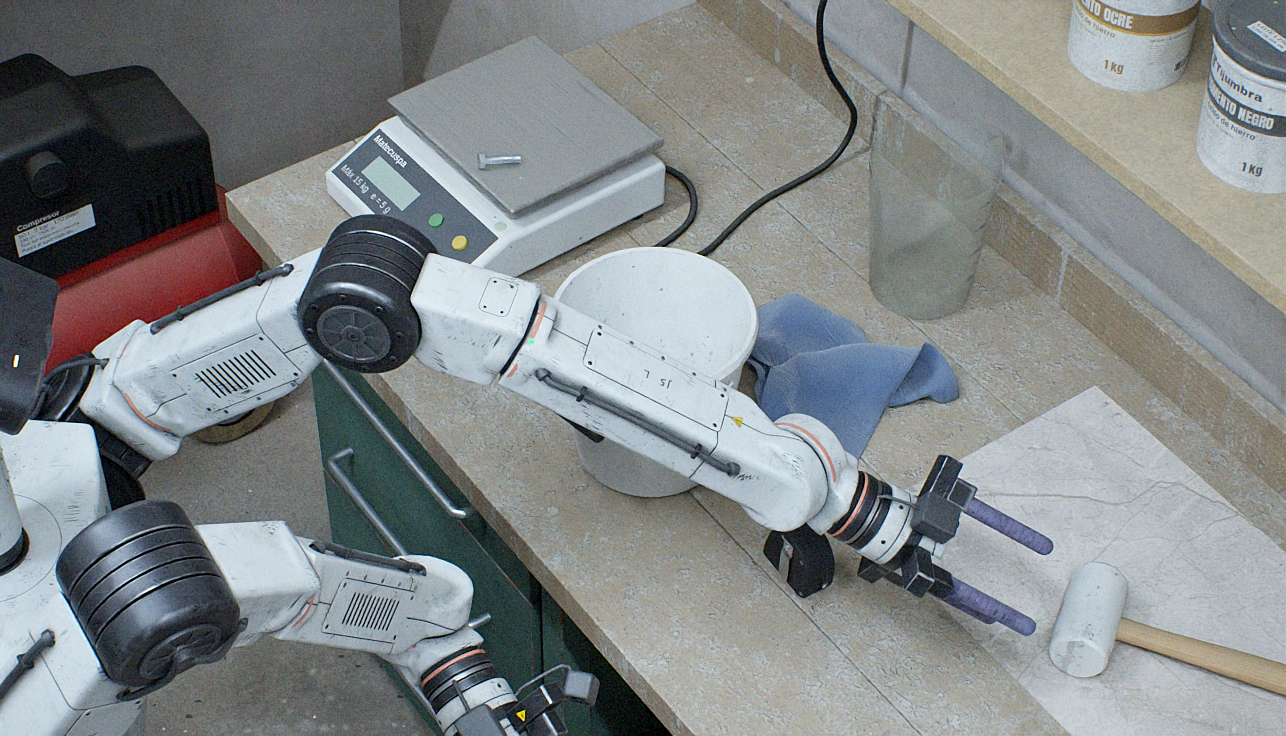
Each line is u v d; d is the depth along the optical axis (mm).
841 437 2378
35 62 3156
